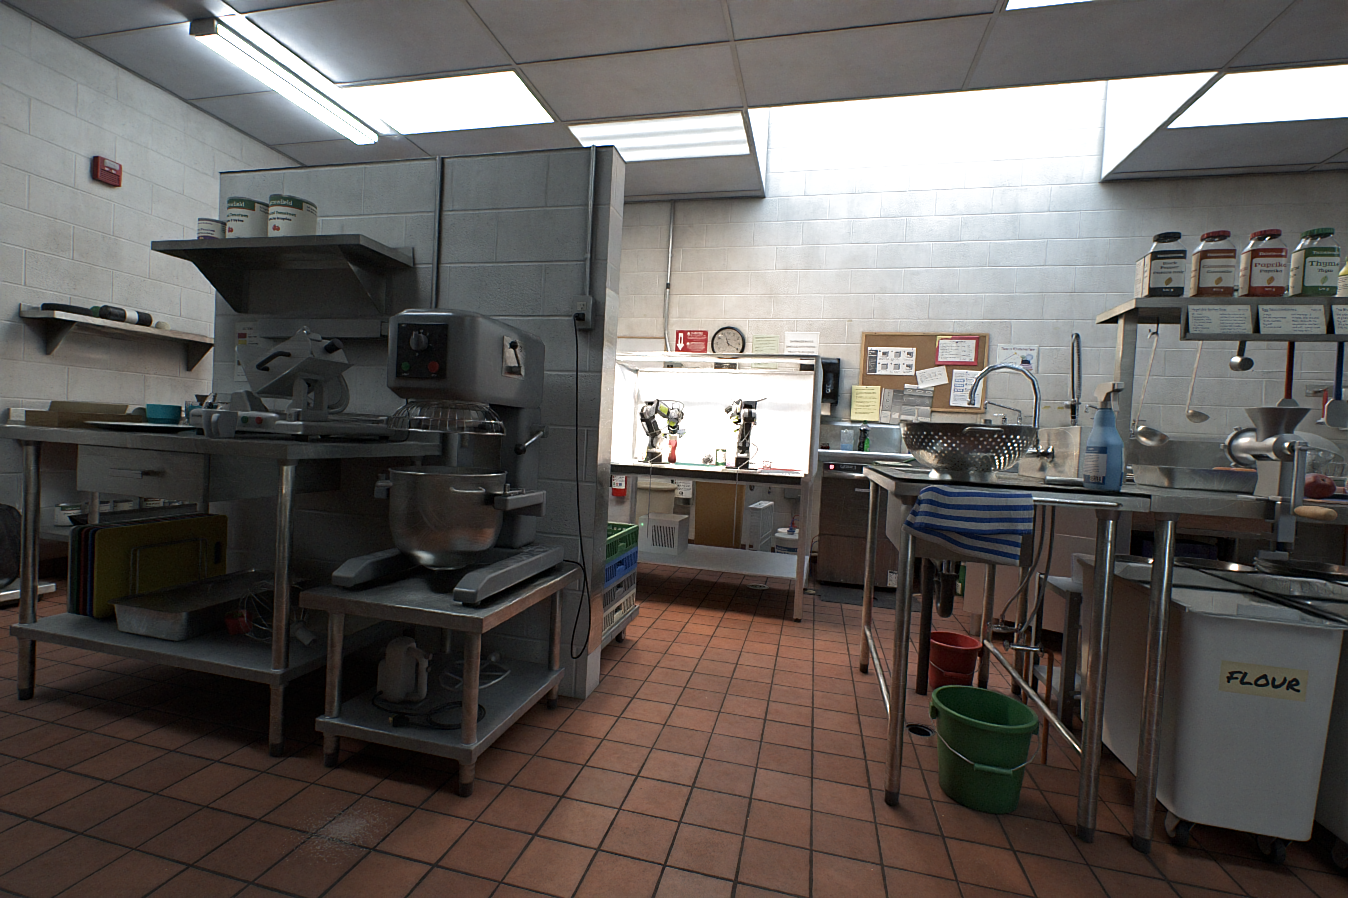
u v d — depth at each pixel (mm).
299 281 2464
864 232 4762
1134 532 4336
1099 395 1526
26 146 3159
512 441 1971
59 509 3269
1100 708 1505
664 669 2497
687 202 5106
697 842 1442
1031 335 4483
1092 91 4368
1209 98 3293
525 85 3515
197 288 4063
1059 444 1865
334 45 3250
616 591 2585
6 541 2784
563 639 2197
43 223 3246
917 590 4131
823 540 4101
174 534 2212
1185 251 1794
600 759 1784
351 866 1305
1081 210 4394
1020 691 2429
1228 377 4187
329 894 1225
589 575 2170
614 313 2238
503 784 1634
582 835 1445
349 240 2071
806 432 3983
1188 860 1471
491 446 1986
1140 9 2677
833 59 3141
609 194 2134
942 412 4638
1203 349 4221
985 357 4547
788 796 1649
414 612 1540
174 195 3886
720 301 5048
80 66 3364
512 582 1739
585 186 2156
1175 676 1487
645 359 3829
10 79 3083
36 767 1598
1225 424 4195
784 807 1598
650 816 1530
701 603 3520
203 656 1772
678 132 3968
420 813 1494
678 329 5138
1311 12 2643
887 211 4718
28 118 3160
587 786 1645
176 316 3941
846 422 4801
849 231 4789
